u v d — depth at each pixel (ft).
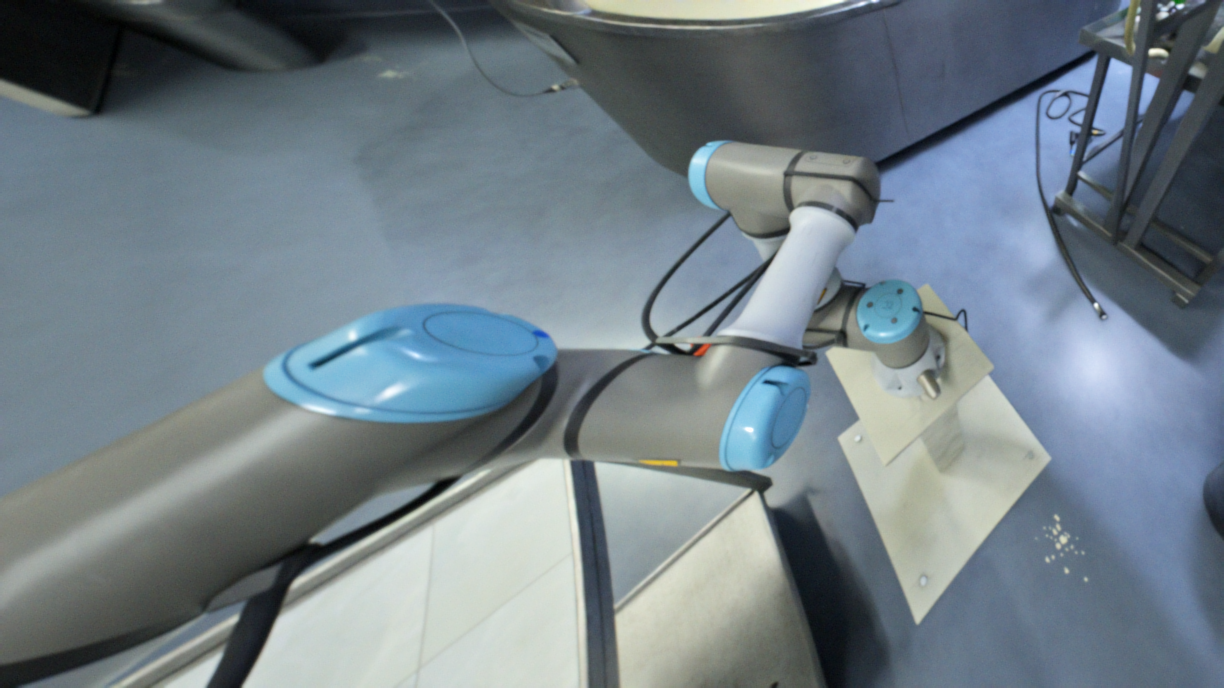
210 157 6.897
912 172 7.108
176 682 1.714
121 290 5.591
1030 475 4.084
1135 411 4.534
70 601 0.600
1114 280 5.667
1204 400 4.641
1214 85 3.561
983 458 4.168
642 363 0.929
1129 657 3.423
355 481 0.672
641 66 4.656
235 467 0.618
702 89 4.849
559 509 1.879
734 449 0.832
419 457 0.709
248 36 7.978
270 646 1.733
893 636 3.453
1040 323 5.202
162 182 6.584
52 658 0.613
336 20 9.460
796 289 1.057
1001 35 6.953
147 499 0.605
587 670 1.567
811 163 1.264
